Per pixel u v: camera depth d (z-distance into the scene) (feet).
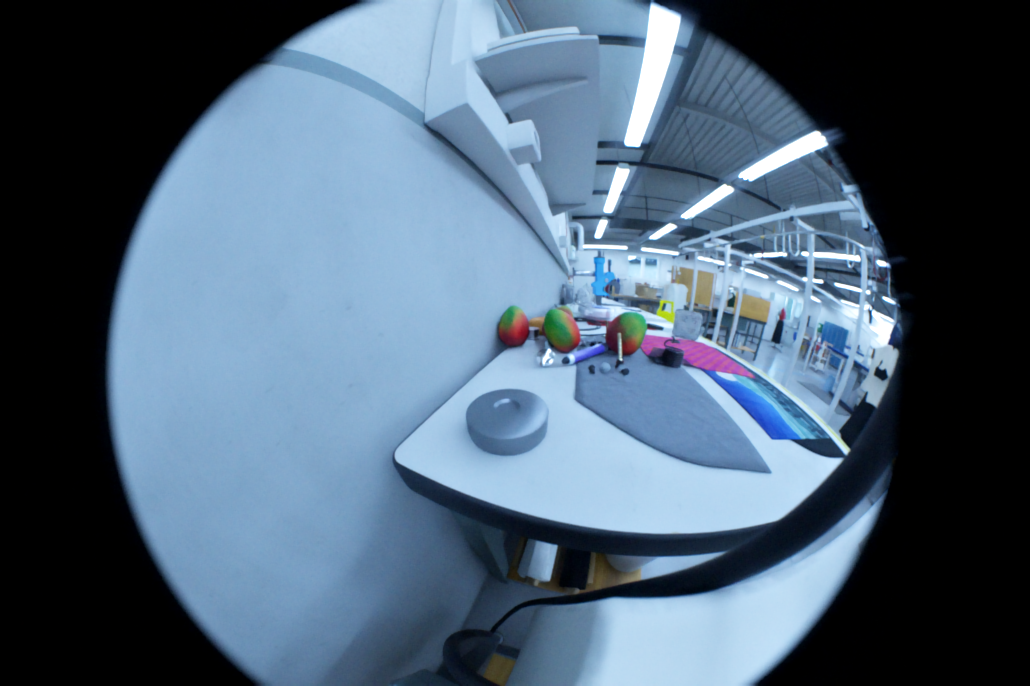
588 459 0.433
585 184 2.048
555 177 1.947
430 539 0.743
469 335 0.980
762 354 8.371
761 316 6.117
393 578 0.484
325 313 0.332
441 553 0.827
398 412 0.587
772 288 10.767
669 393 0.640
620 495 0.328
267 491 0.192
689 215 7.086
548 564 1.378
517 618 1.286
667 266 17.513
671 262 17.076
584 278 9.975
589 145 1.171
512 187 1.010
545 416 0.500
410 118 0.303
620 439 0.478
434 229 0.612
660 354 0.953
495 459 0.460
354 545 0.373
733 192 8.454
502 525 0.365
